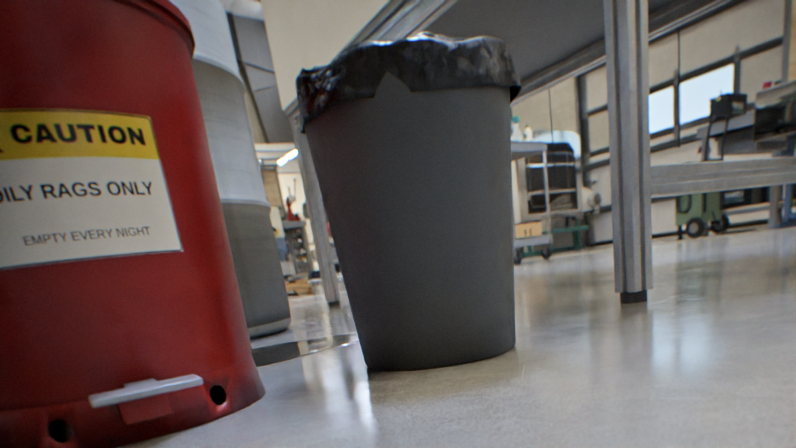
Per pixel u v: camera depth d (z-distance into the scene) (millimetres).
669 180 1008
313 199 2175
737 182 1091
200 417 552
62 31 433
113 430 510
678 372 494
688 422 366
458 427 426
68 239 461
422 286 633
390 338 670
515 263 4628
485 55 580
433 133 578
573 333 783
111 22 457
